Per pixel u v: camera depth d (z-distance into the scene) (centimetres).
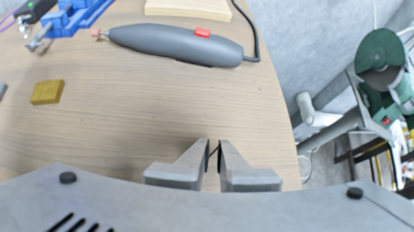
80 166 13.5
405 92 21.9
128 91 18.5
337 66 67.4
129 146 15.8
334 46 56.5
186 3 27.2
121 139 15.9
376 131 33.1
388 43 20.9
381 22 37.9
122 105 17.6
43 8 20.3
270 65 26.3
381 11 33.5
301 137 127.9
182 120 18.4
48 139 13.3
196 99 20.0
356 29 45.8
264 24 51.5
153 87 19.5
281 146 19.7
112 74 19.0
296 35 54.5
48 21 16.2
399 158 65.7
